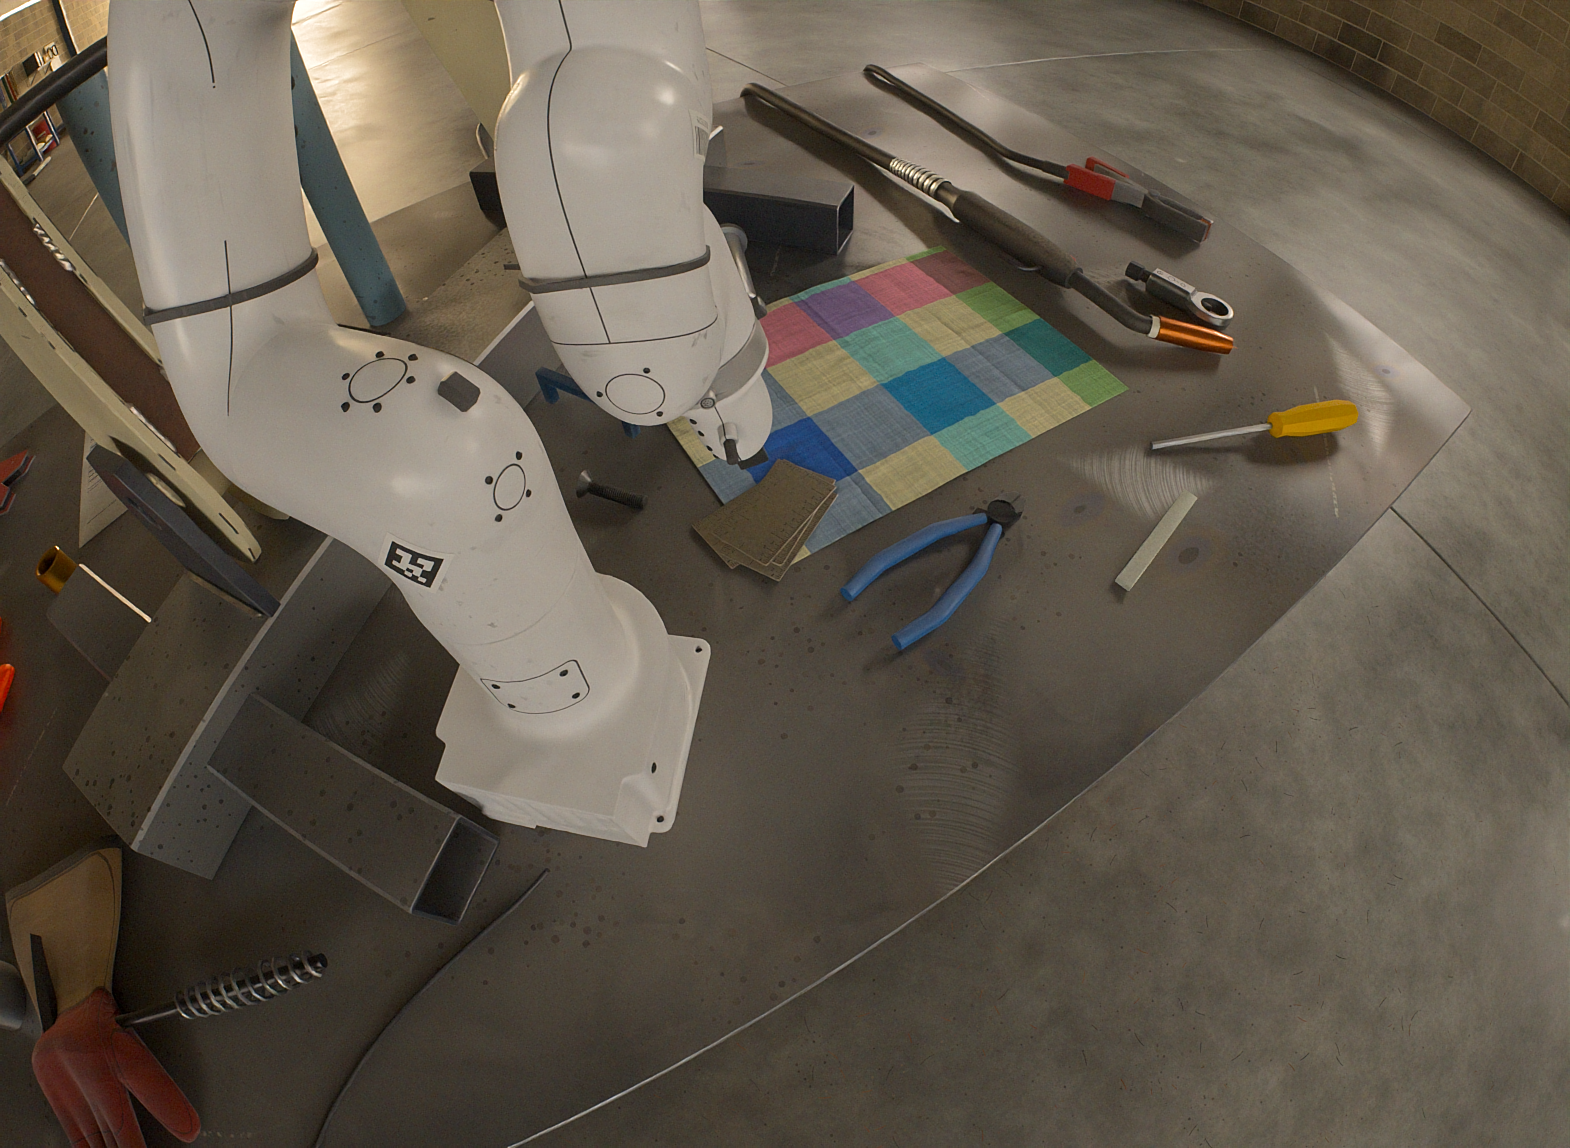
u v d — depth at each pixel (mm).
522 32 206
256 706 372
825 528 517
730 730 432
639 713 359
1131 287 701
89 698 430
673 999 343
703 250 264
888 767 418
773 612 480
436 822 338
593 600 315
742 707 441
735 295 348
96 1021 264
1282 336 663
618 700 360
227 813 369
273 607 386
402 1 481
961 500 533
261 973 311
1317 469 554
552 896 373
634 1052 326
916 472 546
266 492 222
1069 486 540
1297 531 515
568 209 223
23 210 205
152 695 352
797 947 359
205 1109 273
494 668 289
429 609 245
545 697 319
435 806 343
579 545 302
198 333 204
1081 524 519
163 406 287
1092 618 473
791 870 384
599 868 383
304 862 374
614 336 275
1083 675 449
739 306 353
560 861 385
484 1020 331
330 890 366
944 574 495
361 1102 296
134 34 128
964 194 738
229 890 358
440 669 455
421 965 345
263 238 213
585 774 340
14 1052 247
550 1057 322
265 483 217
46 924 300
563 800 332
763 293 686
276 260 222
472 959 350
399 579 229
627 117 208
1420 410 606
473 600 244
